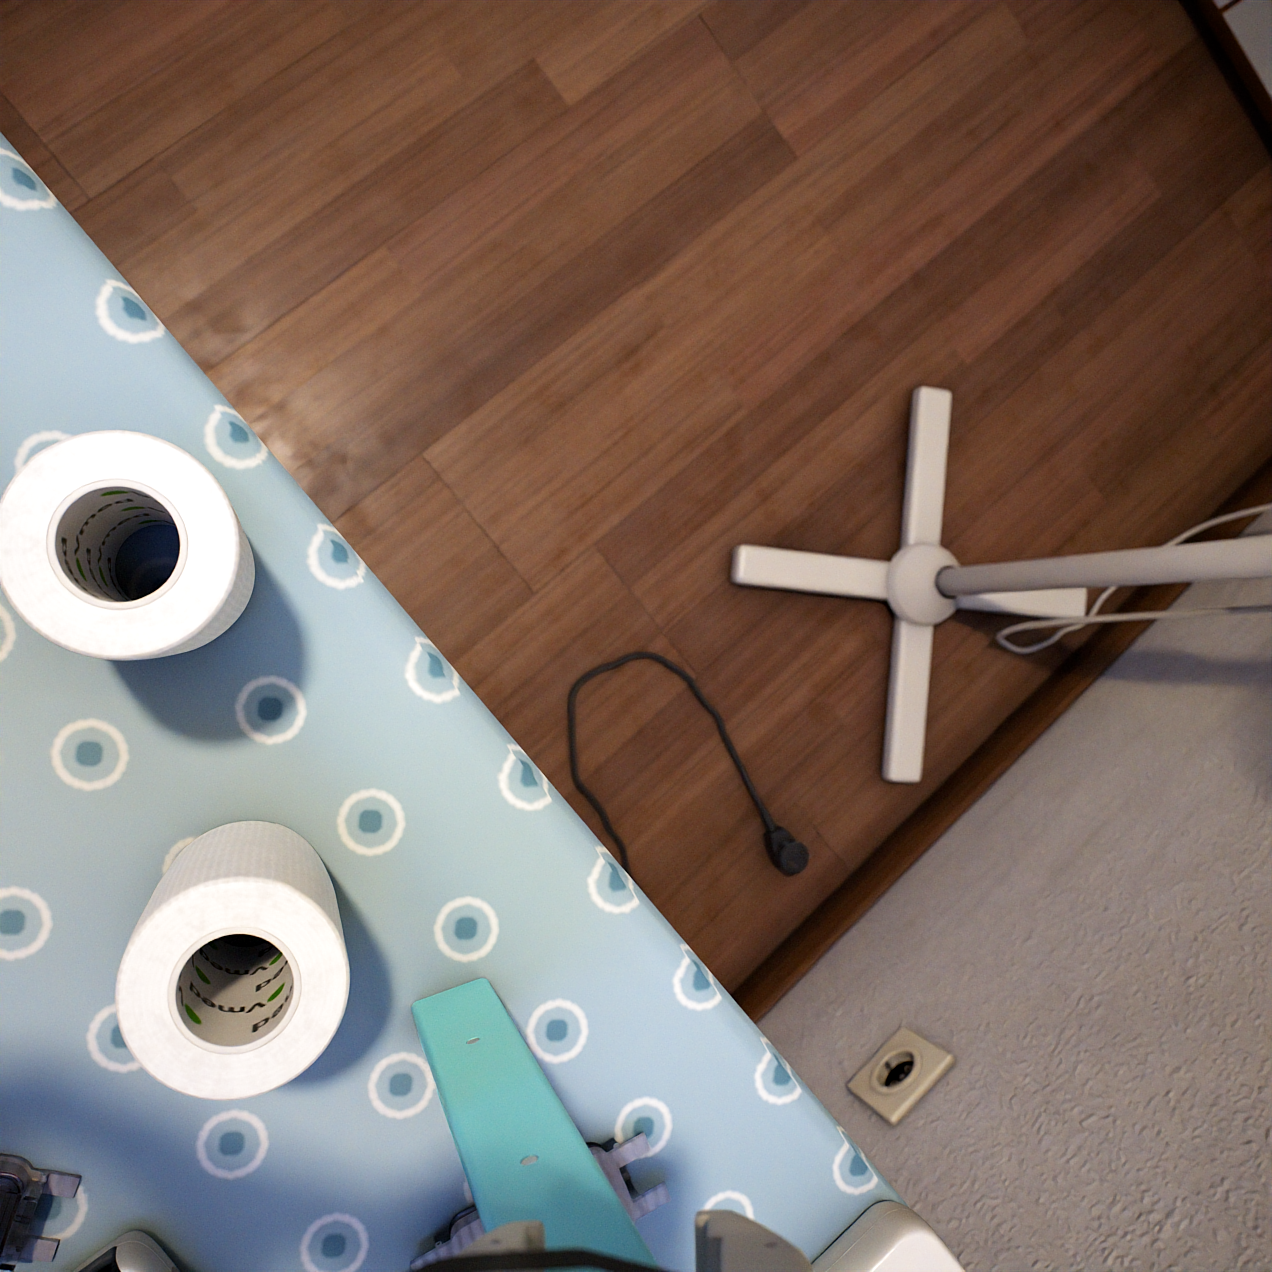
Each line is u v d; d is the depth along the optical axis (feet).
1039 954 3.335
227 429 0.947
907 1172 2.978
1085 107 4.612
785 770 4.255
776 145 4.216
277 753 0.956
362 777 0.976
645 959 1.053
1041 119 4.552
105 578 0.854
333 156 3.752
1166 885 3.221
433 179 3.849
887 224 4.355
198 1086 0.708
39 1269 0.907
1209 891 3.091
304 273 3.730
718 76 4.147
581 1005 1.036
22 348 0.896
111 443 0.689
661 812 4.114
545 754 3.986
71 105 3.520
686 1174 1.067
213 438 0.941
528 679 3.965
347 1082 0.976
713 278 4.150
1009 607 4.420
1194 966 2.909
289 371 3.719
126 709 0.921
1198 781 3.506
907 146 4.376
